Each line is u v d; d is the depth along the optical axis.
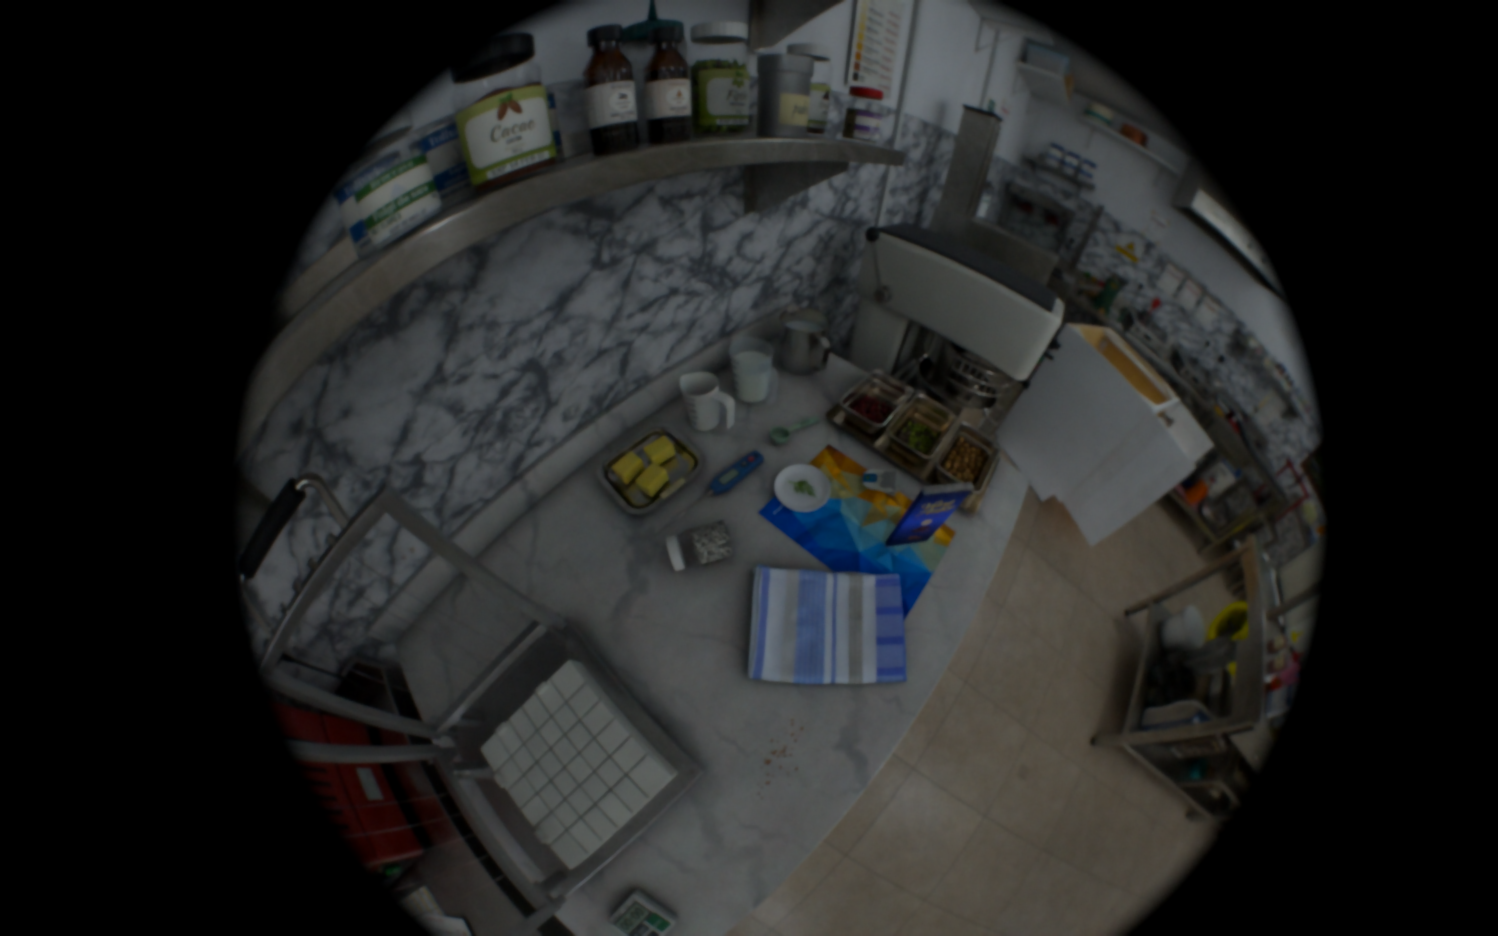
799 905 0.792
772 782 0.384
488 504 0.491
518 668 0.406
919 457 0.631
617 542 0.550
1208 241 0.820
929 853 0.894
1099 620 1.395
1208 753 0.607
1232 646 0.751
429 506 0.401
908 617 0.512
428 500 0.395
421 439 0.343
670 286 0.554
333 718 0.226
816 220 0.703
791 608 0.497
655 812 0.332
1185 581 1.031
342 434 0.230
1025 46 0.518
